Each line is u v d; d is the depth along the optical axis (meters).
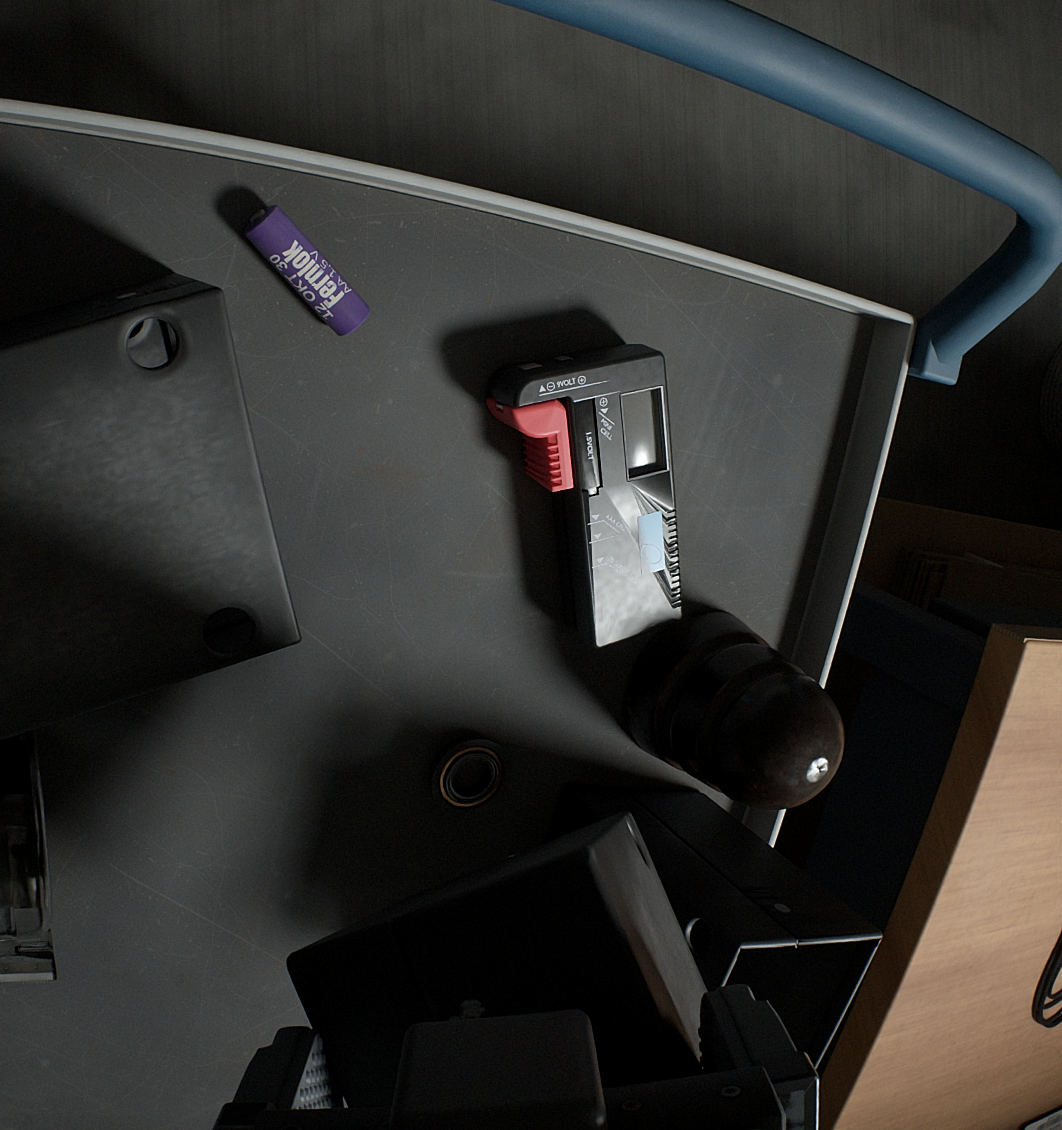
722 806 0.517
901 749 0.674
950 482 1.757
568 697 0.461
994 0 1.534
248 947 0.430
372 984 0.241
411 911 0.246
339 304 0.360
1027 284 0.417
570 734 0.467
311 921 0.440
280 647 0.318
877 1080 0.650
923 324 0.459
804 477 0.482
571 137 1.314
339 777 0.426
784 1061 0.199
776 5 1.377
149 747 0.390
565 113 1.302
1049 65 1.621
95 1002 0.407
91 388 0.275
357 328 0.380
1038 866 0.654
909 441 1.690
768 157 1.439
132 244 0.339
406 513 0.408
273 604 0.313
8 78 1.022
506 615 0.437
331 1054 0.240
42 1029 0.400
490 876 0.268
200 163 0.341
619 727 0.477
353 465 0.394
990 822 0.610
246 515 0.303
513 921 0.239
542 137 1.299
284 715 0.409
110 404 0.278
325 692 0.414
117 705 0.380
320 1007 0.242
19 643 0.284
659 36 0.292
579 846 0.242
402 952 0.242
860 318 0.472
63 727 0.373
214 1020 0.433
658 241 0.396
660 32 0.291
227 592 0.306
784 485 0.478
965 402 1.724
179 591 0.300
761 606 0.492
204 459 0.293
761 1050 0.207
